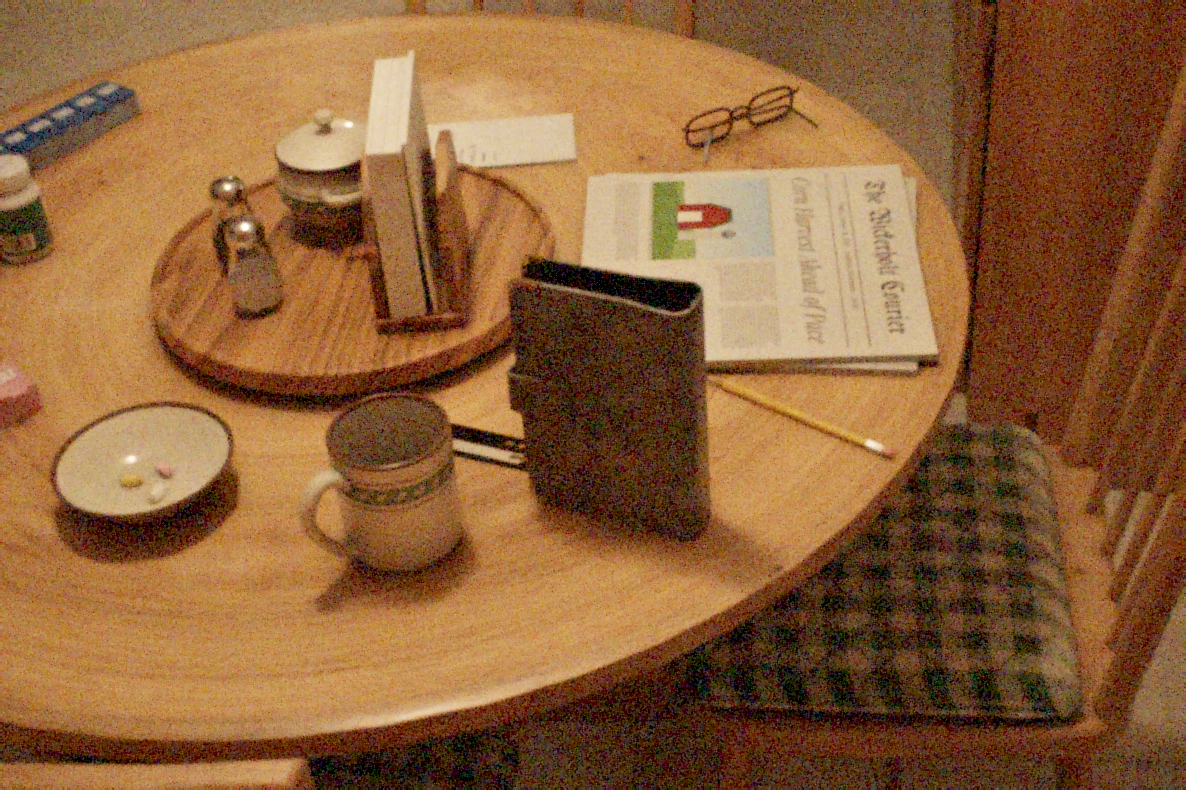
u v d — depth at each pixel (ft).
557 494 4.075
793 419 4.305
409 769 4.649
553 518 4.069
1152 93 6.577
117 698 3.700
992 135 6.788
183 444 4.298
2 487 4.297
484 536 4.034
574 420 3.913
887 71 11.034
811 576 5.120
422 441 4.015
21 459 4.382
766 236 4.896
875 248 4.810
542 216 4.934
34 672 3.778
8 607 3.948
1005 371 7.442
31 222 5.061
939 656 4.842
